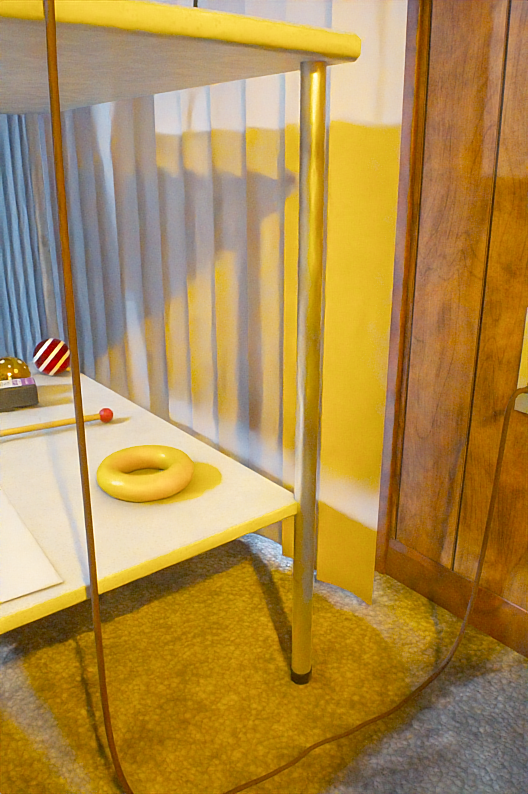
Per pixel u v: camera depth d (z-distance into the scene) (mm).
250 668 762
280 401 902
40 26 377
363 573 843
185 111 913
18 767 631
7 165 1543
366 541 825
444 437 808
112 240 1192
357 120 686
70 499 668
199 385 1047
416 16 699
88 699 717
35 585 528
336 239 739
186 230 972
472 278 729
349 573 862
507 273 693
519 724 677
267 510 647
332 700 715
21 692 725
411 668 760
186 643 804
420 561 880
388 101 655
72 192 1283
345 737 667
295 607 707
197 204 948
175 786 613
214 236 916
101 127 1131
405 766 632
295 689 731
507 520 759
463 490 802
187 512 644
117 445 796
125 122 1068
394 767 631
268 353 895
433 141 729
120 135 1082
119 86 688
